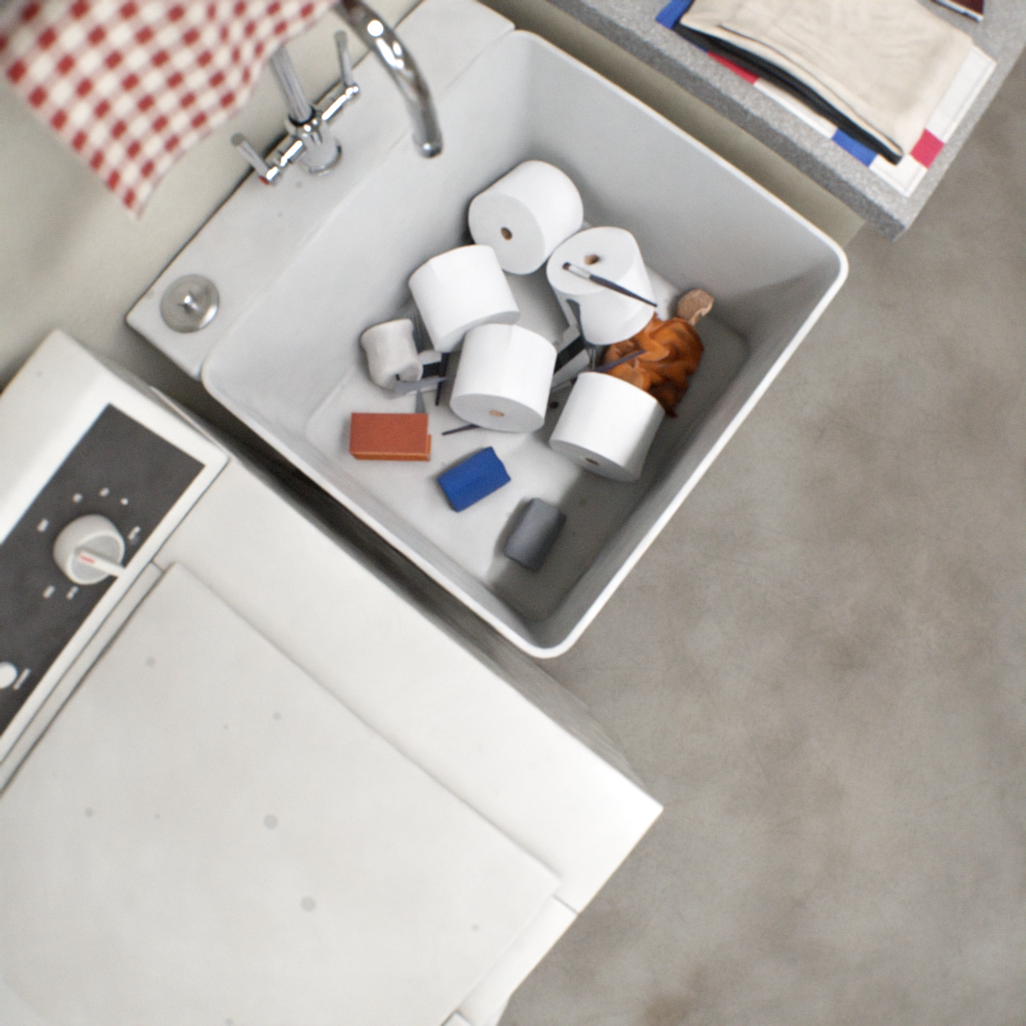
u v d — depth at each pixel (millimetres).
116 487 695
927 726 1637
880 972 1566
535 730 754
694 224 1022
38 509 640
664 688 1654
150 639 751
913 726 1638
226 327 865
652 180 1002
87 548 673
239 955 711
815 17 843
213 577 774
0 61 319
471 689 759
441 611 1030
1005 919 1575
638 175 1013
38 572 674
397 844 725
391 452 1109
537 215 1054
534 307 1188
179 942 712
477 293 1058
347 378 1174
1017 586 1675
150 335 865
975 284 1768
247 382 955
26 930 711
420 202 1021
